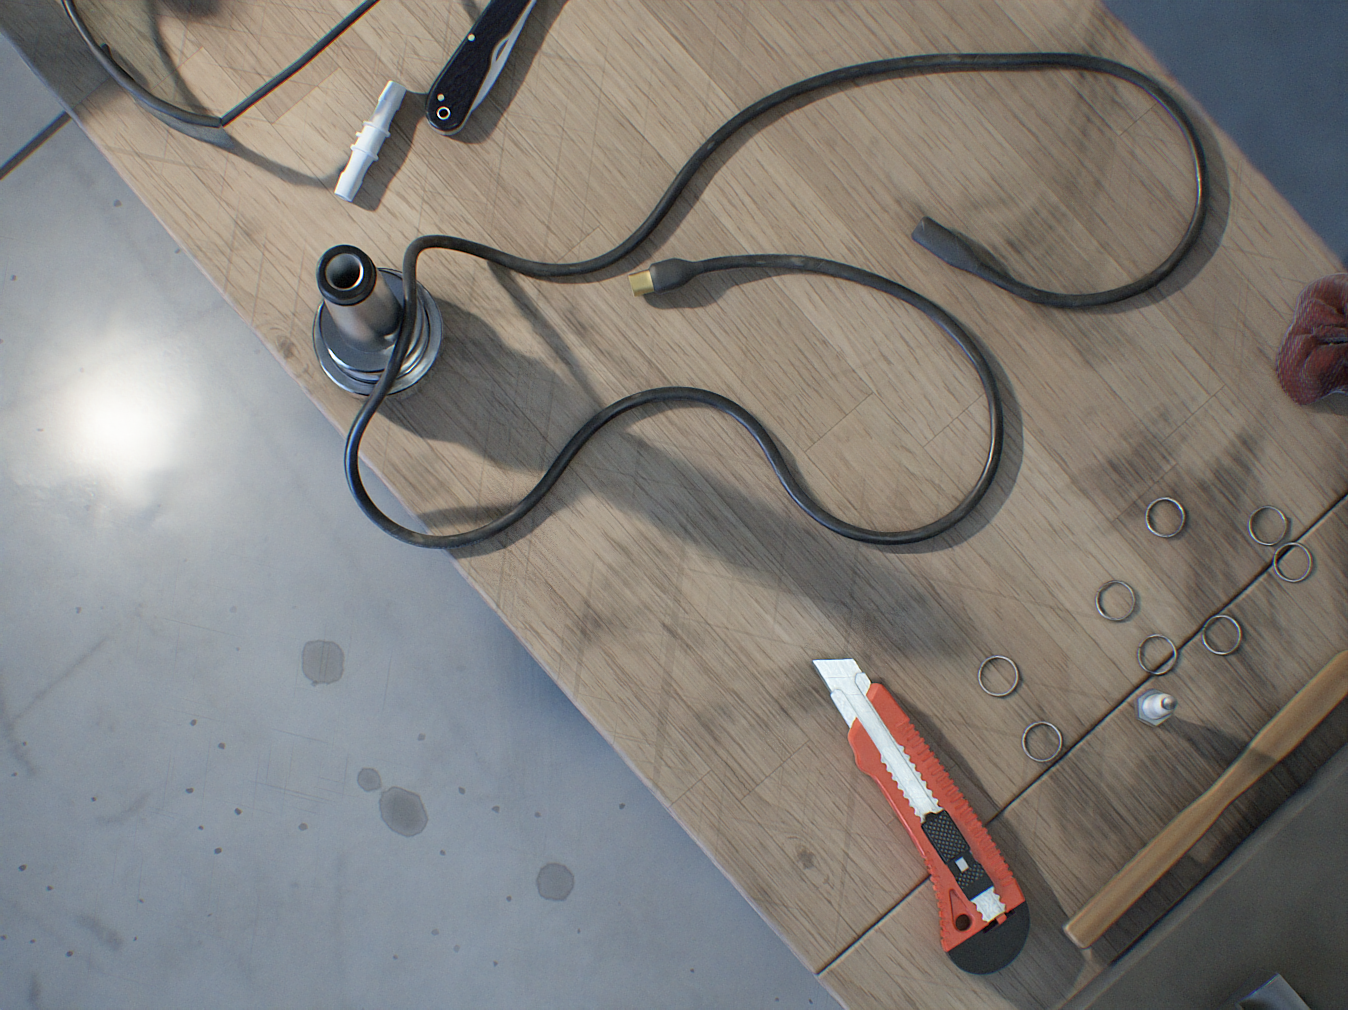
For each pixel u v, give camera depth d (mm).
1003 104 1336
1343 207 171
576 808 2189
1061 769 1298
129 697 2196
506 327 1321
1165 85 1338
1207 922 1239
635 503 1311
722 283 1324
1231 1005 1215
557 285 1323
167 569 2208
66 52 1335
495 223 1326
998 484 1314
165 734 2193
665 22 1339
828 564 1309
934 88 1336
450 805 2188
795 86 1329
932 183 1331
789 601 1306
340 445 2221
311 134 1331
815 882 1291
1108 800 1297
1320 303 1303
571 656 1302
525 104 1334
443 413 1315
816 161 1331
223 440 2221
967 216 1329
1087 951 1288
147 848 2182
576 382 1318
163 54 1335
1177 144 1334
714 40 1338
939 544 1310
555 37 1338
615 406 1309
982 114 1335
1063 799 1297
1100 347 1322
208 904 2177
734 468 1314
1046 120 1335
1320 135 170
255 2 1339
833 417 1317
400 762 2192
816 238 1327
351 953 2174
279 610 2205
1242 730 1301
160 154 1329
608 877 2183
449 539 1301
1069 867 1293
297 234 1325
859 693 1292
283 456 2220
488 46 1324
